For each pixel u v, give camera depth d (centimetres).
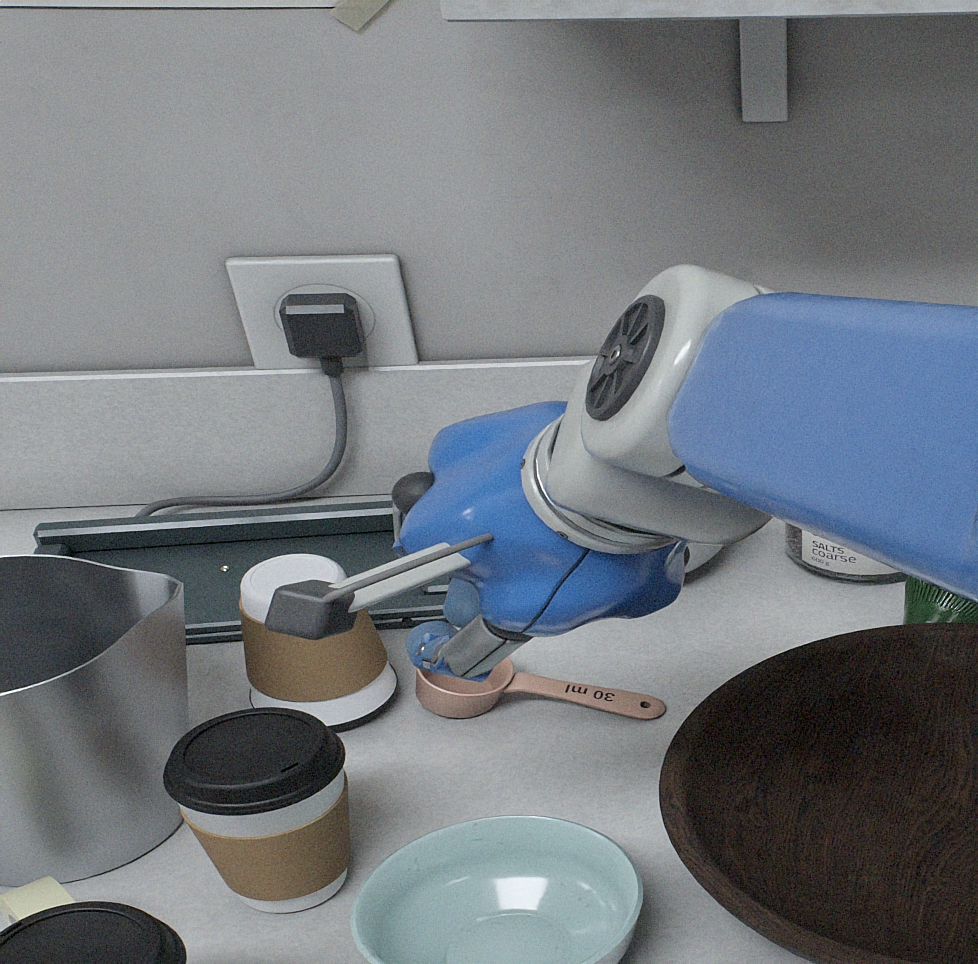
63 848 78.4
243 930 77.8
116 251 96.4
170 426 103.3
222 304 99.2
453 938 76.6
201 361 101.7
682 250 99.6
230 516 101.3
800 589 100.3
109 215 94.9
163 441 104.0
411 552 58.9
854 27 91.5
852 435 33.5
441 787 85.7
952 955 73.5
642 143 94.8
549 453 53.9
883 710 86.0
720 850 75.3
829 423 34.8
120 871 80.9
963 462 29.0
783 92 92.8
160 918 78.4
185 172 93.5
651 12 70.1
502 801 84.8
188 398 102.0
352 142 93.2
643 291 49.0
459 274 99.3
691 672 93.6
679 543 60.3
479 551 57.3
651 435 45.4
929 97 94.6
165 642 77.4
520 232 97.8
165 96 90.6
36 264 96.5
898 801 83.4
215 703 91.1
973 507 28.1
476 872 78.3
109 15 87.5
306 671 85.3
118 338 100.1
